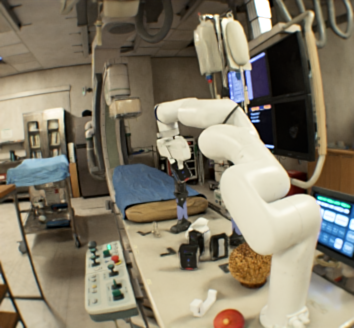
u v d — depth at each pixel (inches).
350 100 112.61
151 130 231.17
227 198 21.04
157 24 152.74
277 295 19.89
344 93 115.84
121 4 55.37
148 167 111.59
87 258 39.41
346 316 18.26
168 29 93.91
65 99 224.19
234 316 19.61
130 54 215.91
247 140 24.06
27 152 202.43
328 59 121.79
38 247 115.59
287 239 17.41
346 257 25.48
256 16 71.88
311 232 18.61
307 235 18.58
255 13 71.86
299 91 55.31
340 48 111.08
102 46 131.82
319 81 46.51
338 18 108.93
